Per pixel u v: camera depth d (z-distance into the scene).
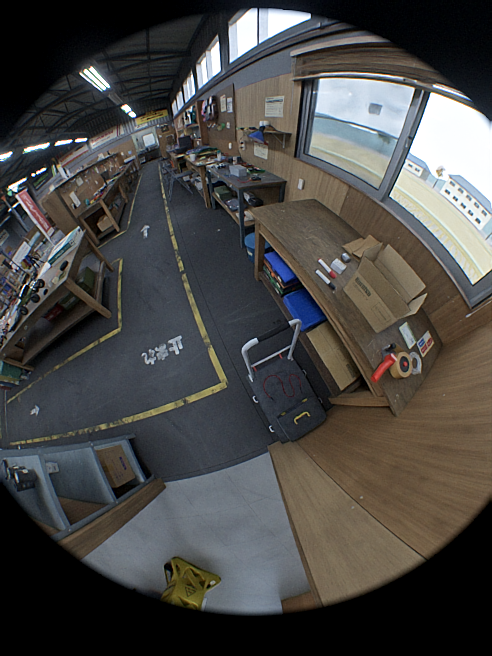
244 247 1.825
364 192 0.704
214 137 1.866
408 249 0.621
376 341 0.578
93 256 1.977
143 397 1.107
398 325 0.607
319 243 0.830
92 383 1.099
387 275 0.592
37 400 0.811
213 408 1.107
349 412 0.805
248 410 1.106
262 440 0.996
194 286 1.598
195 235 1.972
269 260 1.251
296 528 0.177
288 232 0.865
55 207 1.027
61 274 0.800
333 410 1.010
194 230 2.027
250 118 1.005
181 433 0.998
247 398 1.148
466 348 0.321
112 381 1.139
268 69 0.377
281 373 1.092
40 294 0.736
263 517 0.642
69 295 1.122
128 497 0.419
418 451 0.198
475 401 0.137
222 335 1.373
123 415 1.007
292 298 1.292
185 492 0.739
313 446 0.656
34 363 1.046
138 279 1.666
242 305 1.499
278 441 0.973
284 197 1.432
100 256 1.471
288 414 0.892
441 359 0.462
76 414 0.904
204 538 0.481
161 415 1.052
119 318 1.438
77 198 1.404
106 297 1.566
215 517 0.629
